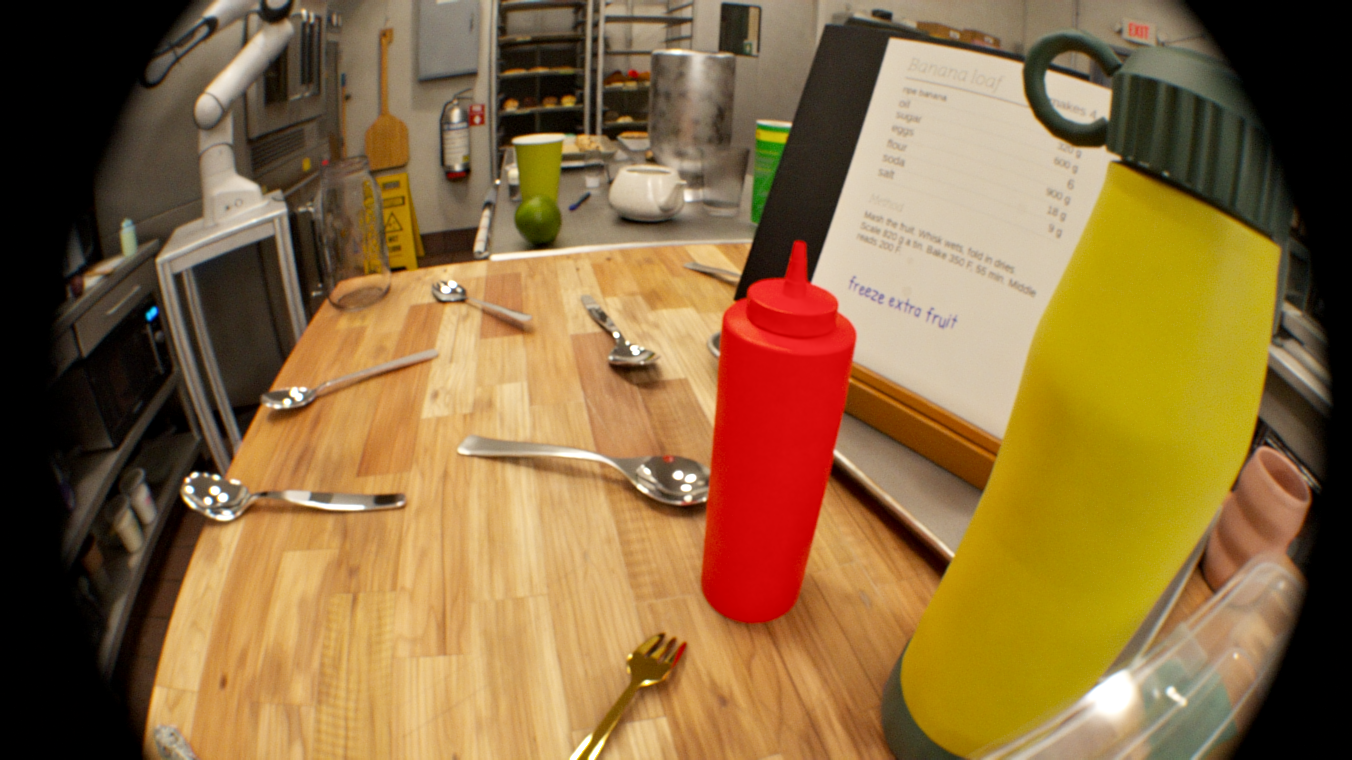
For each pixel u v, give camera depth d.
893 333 0.446
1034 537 0.151
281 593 0.282
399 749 0.218
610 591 0.317
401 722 0.231
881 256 0.450
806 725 0.249
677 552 0.345
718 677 0.273
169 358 1.390
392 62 2.829
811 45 3.512
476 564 0.325
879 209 0.448
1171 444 0.108
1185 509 0.112
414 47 2.823
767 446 0.240
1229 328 0.093
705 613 0.307
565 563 0.332
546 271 0.722
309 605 0.280
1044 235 0.354
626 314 0.618
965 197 0.395
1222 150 0.077
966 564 0.189
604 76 3.293
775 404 0.229
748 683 0.270
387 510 0.355
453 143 3.101
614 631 0.294
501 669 0.267
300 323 1.289
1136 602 0.134
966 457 0.393
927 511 0.374
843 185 0.472
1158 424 0.110
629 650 0.285
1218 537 0.292
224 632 0.247
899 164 0.431
